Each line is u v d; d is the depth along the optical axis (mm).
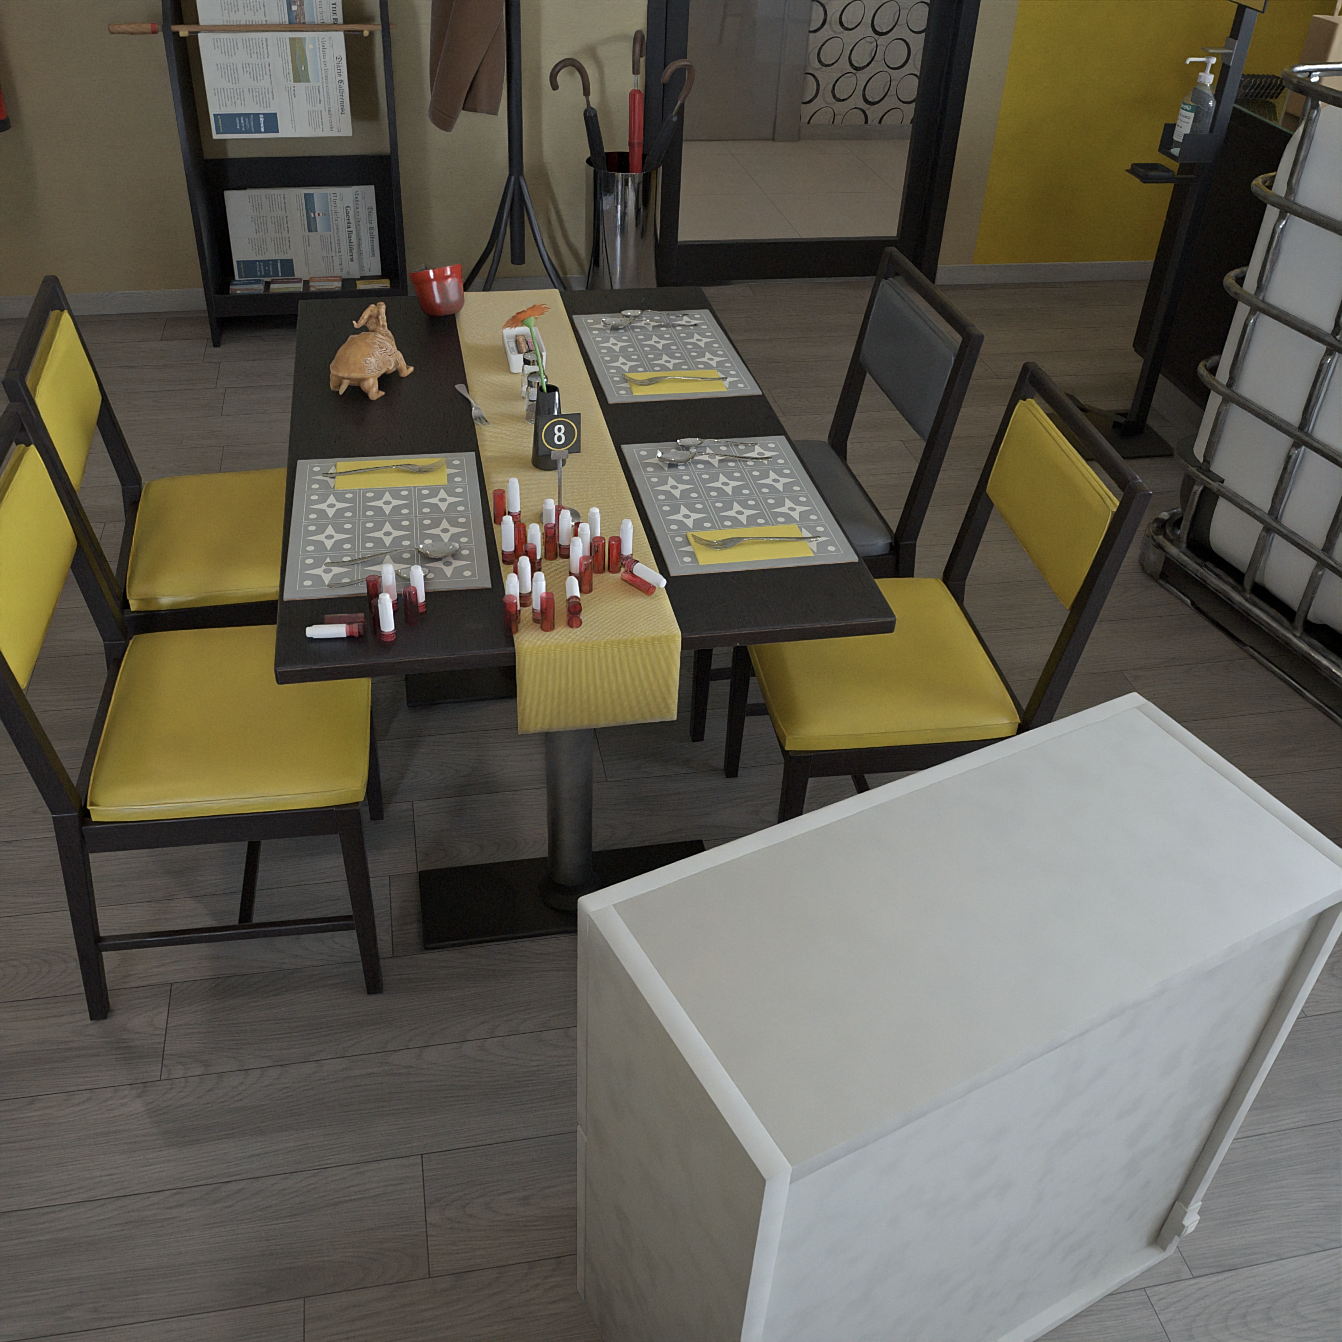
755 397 2260
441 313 2440
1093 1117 1402
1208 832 1408
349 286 4276
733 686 2451
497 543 1838
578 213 4446
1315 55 3336
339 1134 1917
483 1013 2106
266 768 1871
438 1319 1704
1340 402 2659
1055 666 1992
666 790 2554
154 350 4095
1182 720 2803
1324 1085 2058
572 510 1909
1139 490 1821
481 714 2716
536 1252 1785
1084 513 1931
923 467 2401
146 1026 2054
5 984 2105
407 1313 1708
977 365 4272
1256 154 3430
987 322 4578
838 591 1780
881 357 2570
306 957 2181
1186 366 3831
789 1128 1094
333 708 1983
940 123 4538
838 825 1393
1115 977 1240
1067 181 4726
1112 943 1274
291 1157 1883
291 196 4169
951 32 4369
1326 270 2624
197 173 3910
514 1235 1803
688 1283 1307
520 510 1914
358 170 4188
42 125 3950
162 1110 1934
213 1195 1829
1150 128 4667
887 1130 1116
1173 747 1522
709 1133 1141
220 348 4126
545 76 4163
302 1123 1929
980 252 4826
